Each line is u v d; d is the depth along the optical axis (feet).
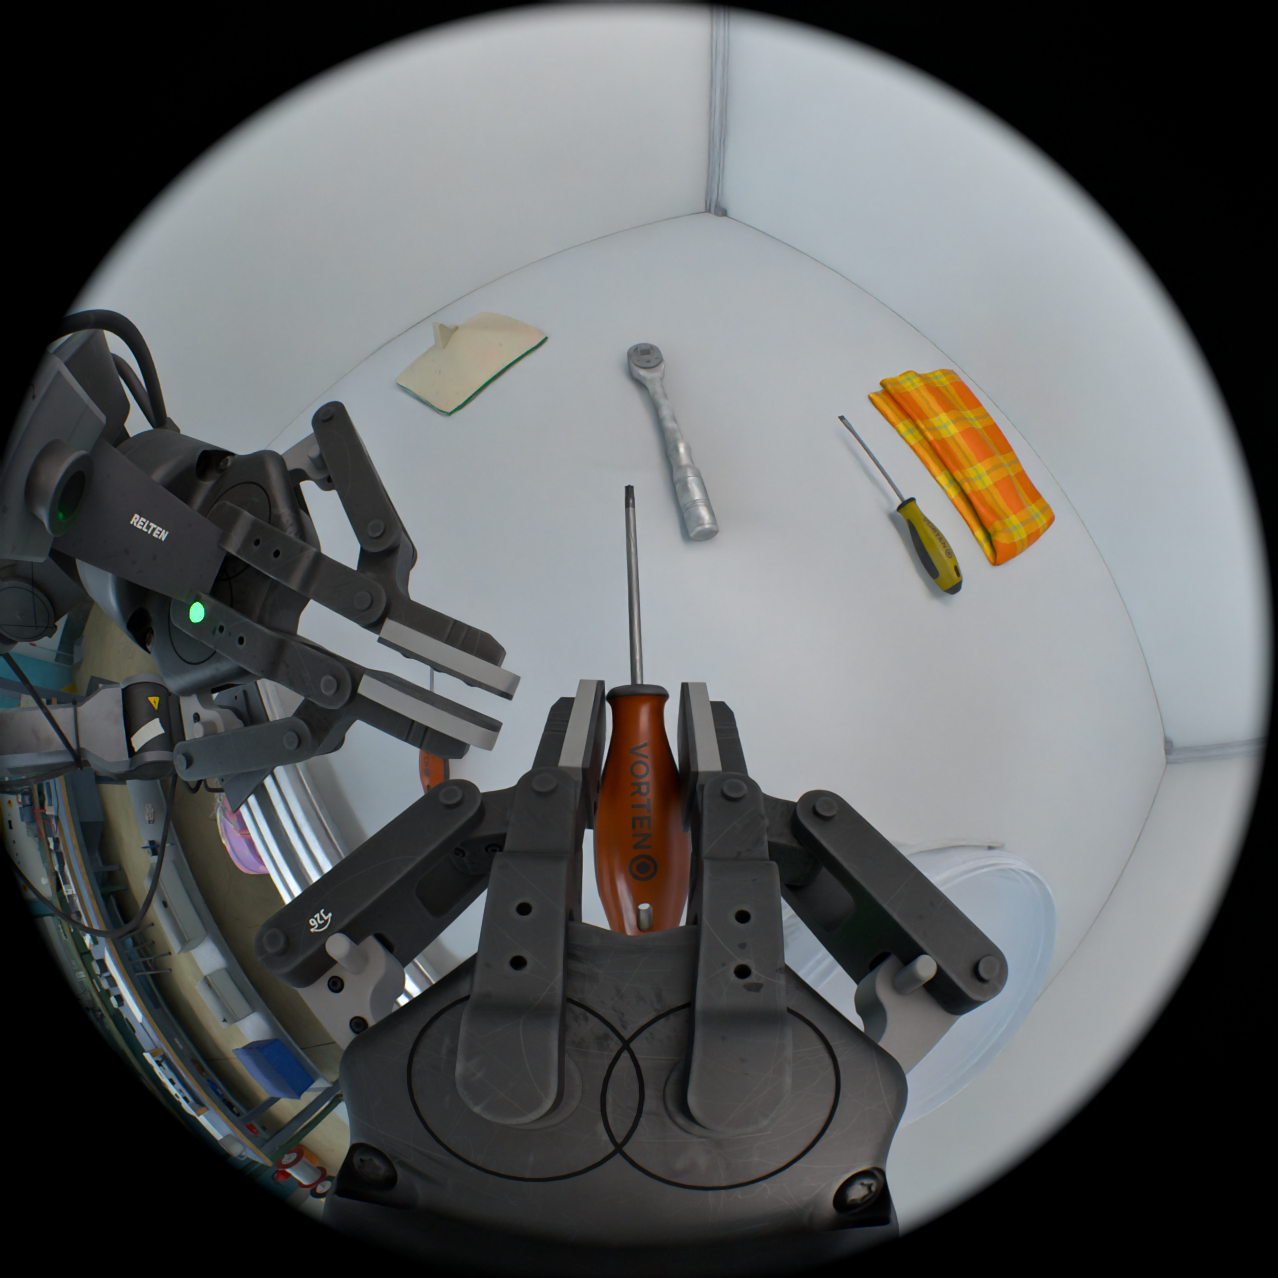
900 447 1.261
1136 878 0.667
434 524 1.297
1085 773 0.961
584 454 1.308
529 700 1.170
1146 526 0.753
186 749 0.245
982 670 1.093
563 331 1.447
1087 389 0.732
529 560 1.248
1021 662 1.082
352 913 0.170
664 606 1.196
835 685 1.124
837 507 1.225
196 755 0.248
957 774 1.039
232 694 1.081
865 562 1.186
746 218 1.589
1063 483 1.168
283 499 0.301
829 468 1.253
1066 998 0.585
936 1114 0.590
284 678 0.284
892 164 0.642
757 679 1.143
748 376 1.345
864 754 1.081
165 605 0.251
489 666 0.333
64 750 0.323
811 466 1.258
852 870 0.201
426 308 1.510
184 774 0.240
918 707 1.092
